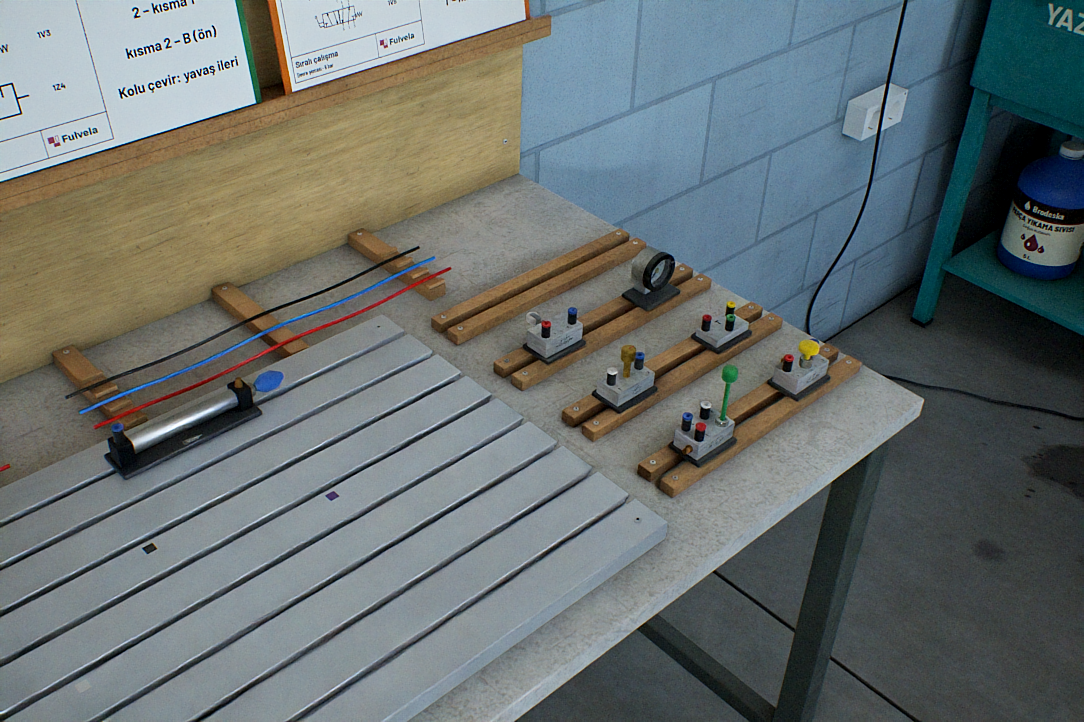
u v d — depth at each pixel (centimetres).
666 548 111.2
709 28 190.0
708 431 118.8
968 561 221.5
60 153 114.7
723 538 112.5
